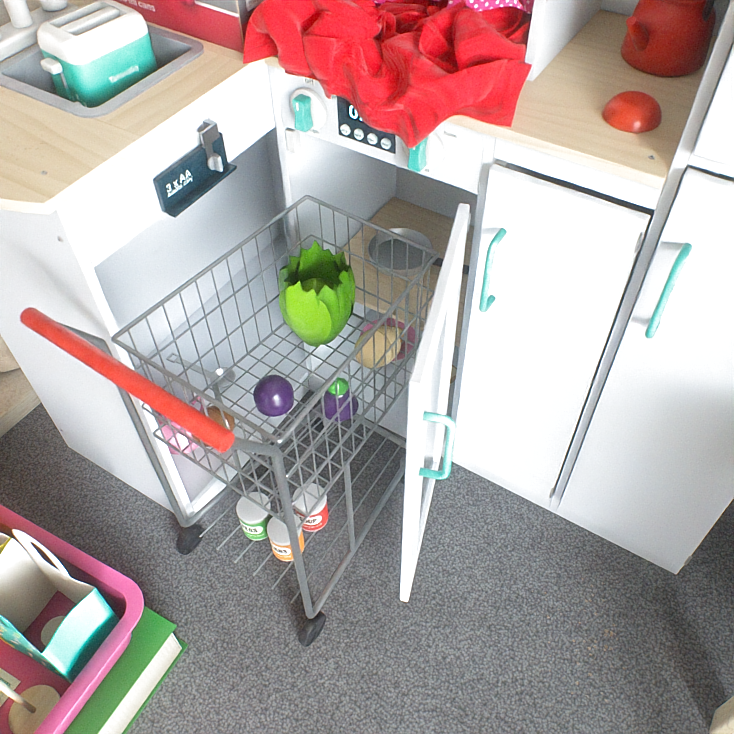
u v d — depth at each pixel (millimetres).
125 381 588
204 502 1113
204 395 684
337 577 982
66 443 1197
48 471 1175
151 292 1209
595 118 697
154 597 1035
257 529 989
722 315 697
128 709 909
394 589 1038
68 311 798
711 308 698
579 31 813
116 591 874
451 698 942
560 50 782
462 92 674
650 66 740
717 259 660
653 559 1051
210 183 789
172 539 1094
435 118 696
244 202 1330
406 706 936
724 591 1029
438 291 689
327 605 1024
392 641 990
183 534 1045
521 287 816
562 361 860
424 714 930
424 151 761
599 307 773
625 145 667
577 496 1027
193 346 1280
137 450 1006
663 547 997
